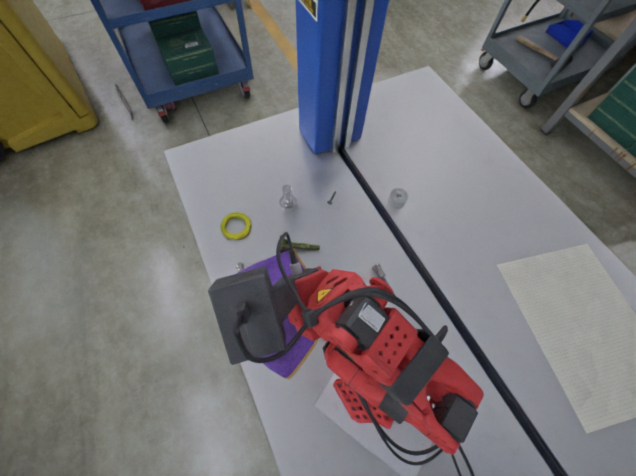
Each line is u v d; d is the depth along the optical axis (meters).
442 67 1.973
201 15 1.862
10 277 1.292
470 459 0.425
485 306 0.521
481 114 1.794
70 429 1.062
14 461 1.019
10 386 1.115
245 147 0.660
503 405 0.456
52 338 1.191
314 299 0.306
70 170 1.541
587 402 0.460
